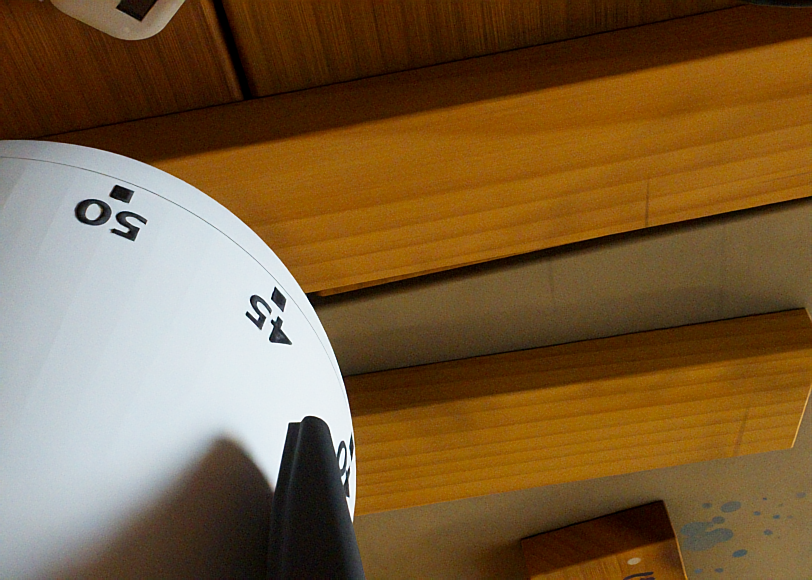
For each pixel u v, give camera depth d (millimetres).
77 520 94
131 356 104
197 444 104
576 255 440
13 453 94
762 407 493
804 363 475
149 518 98
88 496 95
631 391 471
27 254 108
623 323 472
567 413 475
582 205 394
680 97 367
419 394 462
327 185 370
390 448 474
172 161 355
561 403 470
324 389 125
